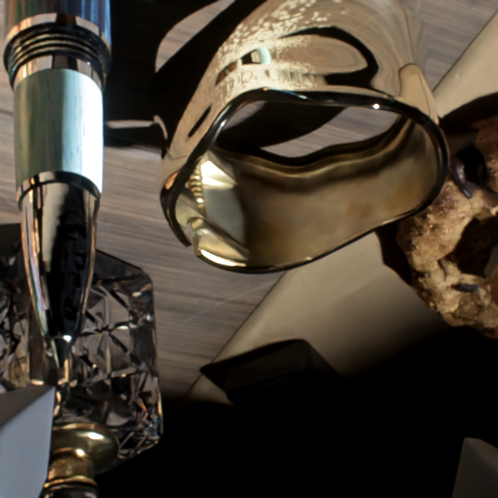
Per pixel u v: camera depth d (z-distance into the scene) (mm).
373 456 478
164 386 414
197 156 251
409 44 263
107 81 288
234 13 258
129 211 331
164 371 405
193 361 402
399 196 283
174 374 408
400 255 361
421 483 505
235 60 250
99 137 156
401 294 380
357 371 418
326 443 434
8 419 105
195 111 254
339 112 305
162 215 334
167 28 275
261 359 398
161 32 276
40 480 120
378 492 508
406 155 284
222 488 489
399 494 512
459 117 311
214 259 282
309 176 303
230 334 390
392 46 255
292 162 305
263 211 298
